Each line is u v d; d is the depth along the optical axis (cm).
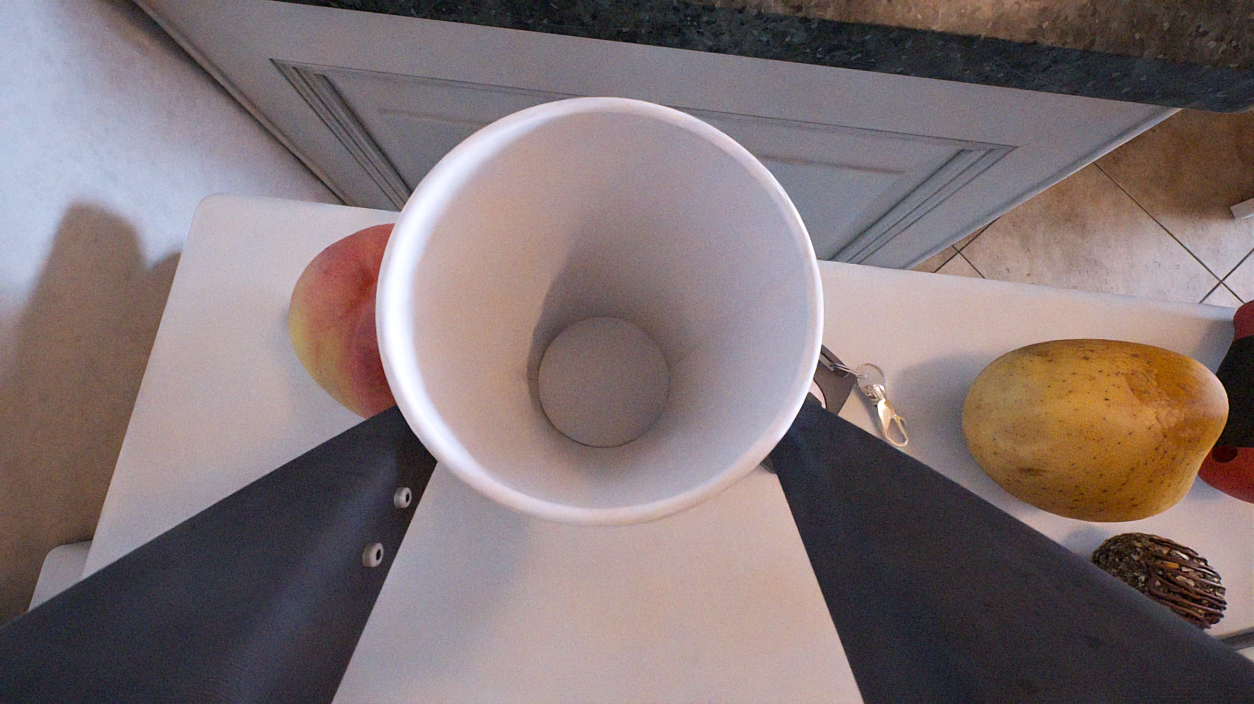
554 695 20.5
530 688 20.5
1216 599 18.7
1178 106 24.8
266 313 23.4
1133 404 17.8
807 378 9.5
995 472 20.6
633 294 19.9
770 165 35.5
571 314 21.7
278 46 29.2
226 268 23.8
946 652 5.4
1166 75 23.1
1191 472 17.9
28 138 23.2
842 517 7.5
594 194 13.6
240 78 32.7
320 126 36.6
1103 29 22.0
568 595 21.3
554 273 17.4
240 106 35.2
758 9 22.1
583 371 22.3
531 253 15.3
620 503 9.4
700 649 21.0
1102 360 18.7
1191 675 5.1
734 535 22.0
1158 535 22.6
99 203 26.6
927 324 24.3
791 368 10.0
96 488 28.2
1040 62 23.1
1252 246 120.8
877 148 33.6
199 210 24.5
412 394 9.3
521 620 21.0
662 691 20.7
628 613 21.2
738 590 21.6
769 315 11.7
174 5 27.4
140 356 29.9
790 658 21.1
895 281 24.8
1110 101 26.8
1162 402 17.7
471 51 28.3
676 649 21.0
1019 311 24.6
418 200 10.0
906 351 24.0
